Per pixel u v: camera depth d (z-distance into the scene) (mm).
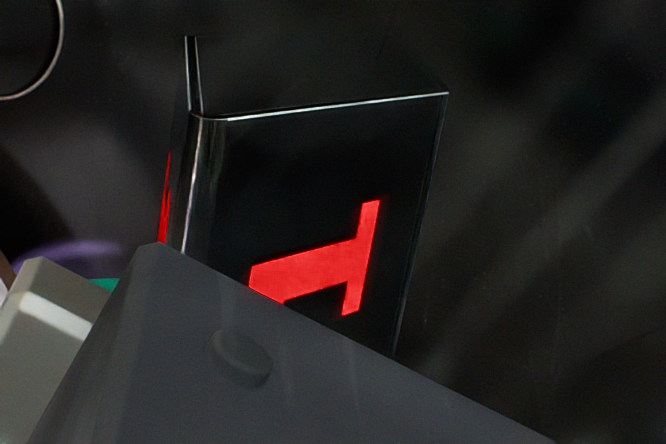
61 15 324
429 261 317
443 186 310
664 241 299
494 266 312
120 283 117
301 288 277
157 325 103
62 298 131
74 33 326
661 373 308
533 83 297
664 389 309
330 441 103
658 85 289
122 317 104
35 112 335
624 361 310
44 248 346
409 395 119
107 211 338
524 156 303
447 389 125
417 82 305
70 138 335
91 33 325
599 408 315
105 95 328
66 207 341
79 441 91
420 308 321
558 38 292
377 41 305
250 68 315
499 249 311
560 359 314
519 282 312
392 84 307
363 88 309
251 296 119
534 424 321
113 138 331
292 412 103
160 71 322
